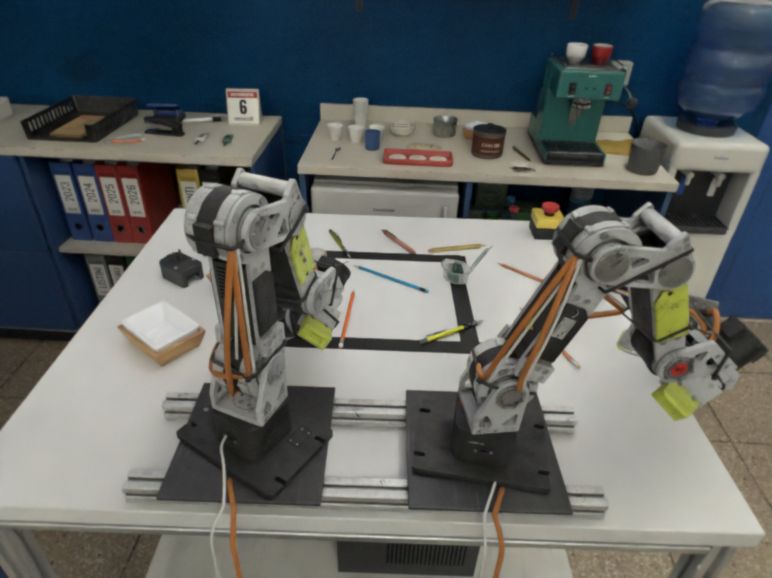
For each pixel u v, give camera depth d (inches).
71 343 38.05
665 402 27.40
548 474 28.19
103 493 28.24
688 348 25.60
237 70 83.54
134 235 82.97
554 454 29.40
